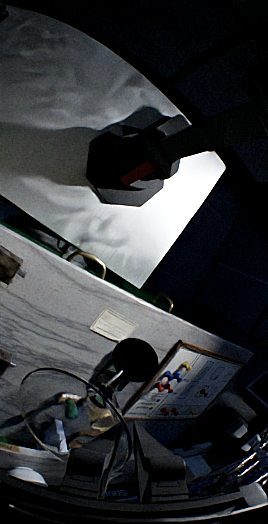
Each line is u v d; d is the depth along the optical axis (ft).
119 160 1.321
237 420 8.710
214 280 5.110
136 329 1.523
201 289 5.316
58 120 1.325
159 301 2.554
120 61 1.300
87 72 1.258
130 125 1.517
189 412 2.204
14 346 1.227
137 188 1.465
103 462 0.259
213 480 6.423
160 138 1.017
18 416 1.389
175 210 1.873
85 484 0.213
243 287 4.312
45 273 1.182
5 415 1.343
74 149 1.435
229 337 6.669
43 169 1.401
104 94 1.368
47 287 1.208
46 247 1.636
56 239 2.348
